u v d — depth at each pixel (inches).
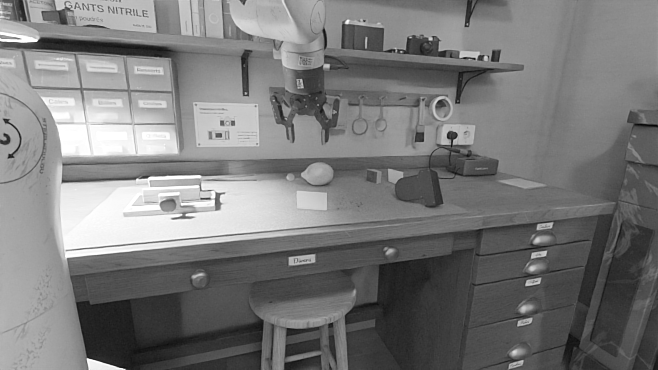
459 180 48.41
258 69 45.57
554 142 65.33
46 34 32.17
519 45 58.24
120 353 41.88
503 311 39.61
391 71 51.85
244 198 35.82
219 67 43.97
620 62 53.89
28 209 7.86
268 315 33.62
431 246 33.43
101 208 31.26
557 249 39.86
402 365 53.77
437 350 44.33
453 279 40.30
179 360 52.95
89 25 33.09
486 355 40.72
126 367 43.87
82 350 10.11
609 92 55.66
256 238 26.22
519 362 43.25
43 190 8.18
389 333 57.51
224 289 52.29
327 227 28.86
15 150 7.30
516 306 40.15
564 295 42.67
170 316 50.60
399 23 50.28
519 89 60.71
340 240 28.71
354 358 56.11
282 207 33.27
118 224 27.58
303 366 54.05
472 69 51.09
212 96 44.60
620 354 47.17
